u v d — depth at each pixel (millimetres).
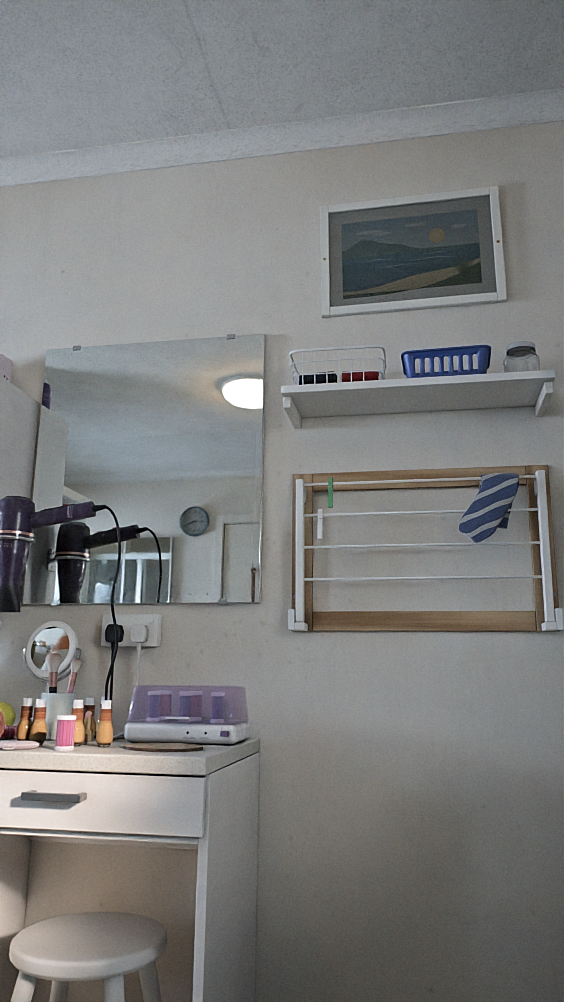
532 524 1681
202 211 2054
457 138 1962
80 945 1373
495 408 1772
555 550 1670
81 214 2127
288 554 1781
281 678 1715
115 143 2096
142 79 1869
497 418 1765
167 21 1702
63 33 1737
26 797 1293
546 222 1860
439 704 1639
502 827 1559
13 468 1863
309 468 1822
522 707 1606
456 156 1950
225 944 1353
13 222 2165
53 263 2105
